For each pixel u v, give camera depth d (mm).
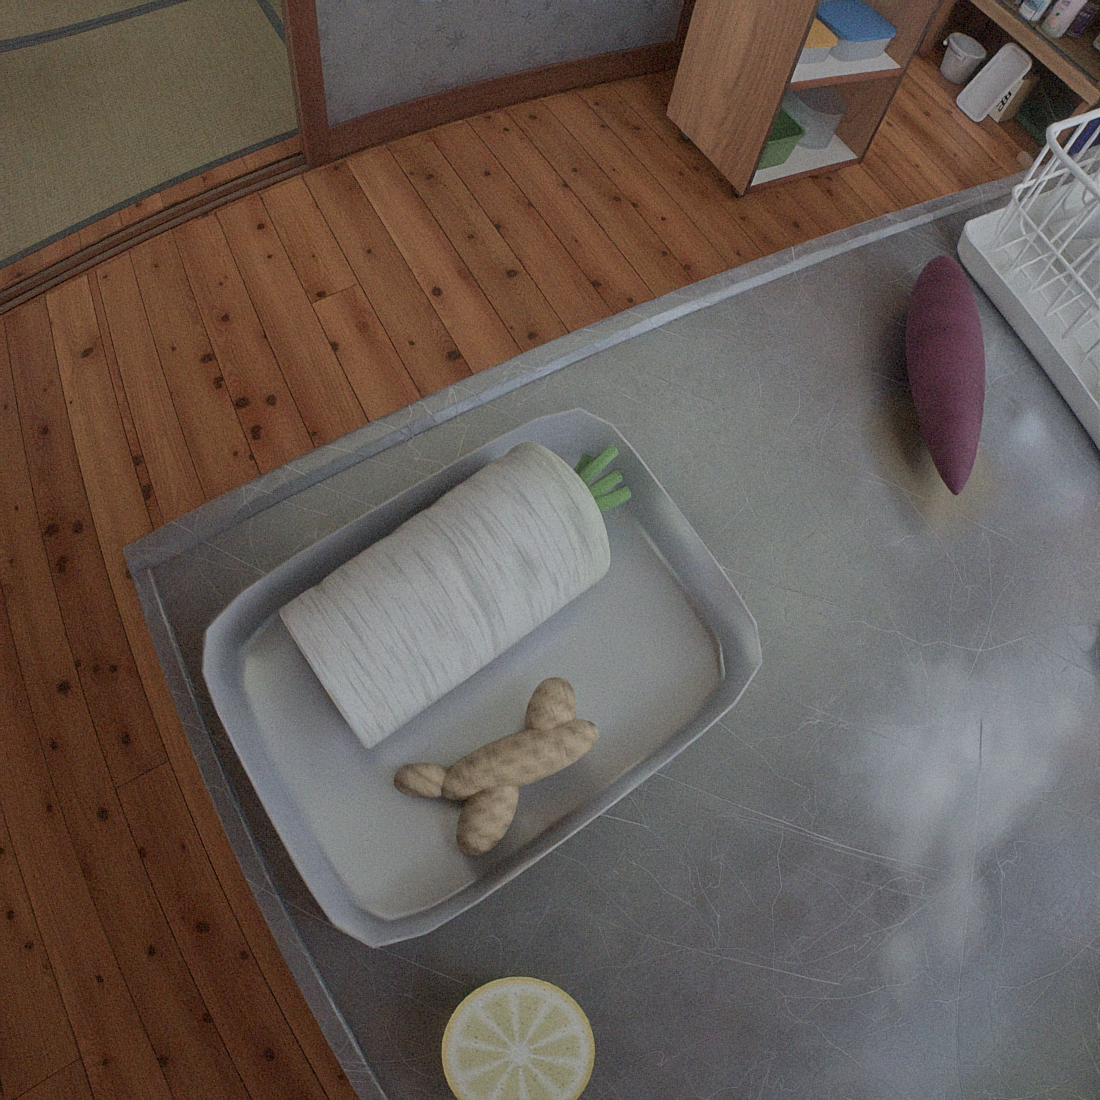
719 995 312
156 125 1593
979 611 406
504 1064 266
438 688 310
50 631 1101
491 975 307
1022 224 529
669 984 313
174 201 1491
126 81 1661
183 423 1279
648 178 1660
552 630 370
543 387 428
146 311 1366
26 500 1182
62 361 1301
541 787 340
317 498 386
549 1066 268
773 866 339
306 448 1287
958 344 415
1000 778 366
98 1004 893
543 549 315
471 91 1619
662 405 433
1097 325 502
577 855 332
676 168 1689
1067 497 451
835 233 509
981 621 404
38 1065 851
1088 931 336
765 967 319
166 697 1092
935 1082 300
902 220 529
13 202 1457
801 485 423
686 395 438
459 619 302
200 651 347
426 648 297
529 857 308
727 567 397
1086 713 389
